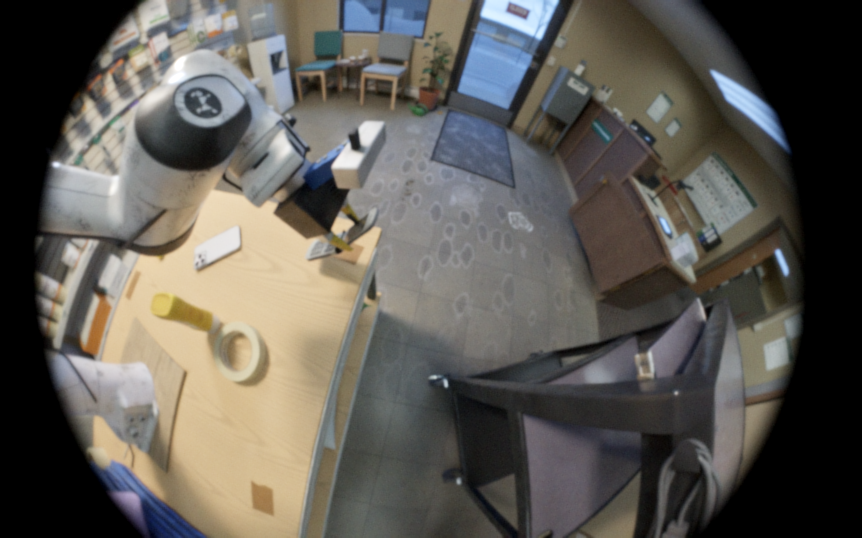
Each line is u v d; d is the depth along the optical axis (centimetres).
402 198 146.9
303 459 23.5
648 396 12.3
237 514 12.9
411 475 73.1
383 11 135.3
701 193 129.5
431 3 120.9
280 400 27.4
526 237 153.4
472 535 56.1
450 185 162.8
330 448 55.9
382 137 19.5
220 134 8.6
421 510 63.4
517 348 112.6
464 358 105.5
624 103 147.5
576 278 146.2
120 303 21.0
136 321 21.5
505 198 169.5
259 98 13.4
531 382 42.1
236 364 27.8
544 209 175.8
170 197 7.8
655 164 92.8
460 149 191.2
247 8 65.5
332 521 52.2
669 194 173.0
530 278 136.5
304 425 26.5
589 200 139.7
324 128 176.4
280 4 92.4
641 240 93.8
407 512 62.0
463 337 110.6
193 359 25.1
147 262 28.7
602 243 128.9
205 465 16.0
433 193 154.8
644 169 101.7
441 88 221.2
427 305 115.4
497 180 178.3
